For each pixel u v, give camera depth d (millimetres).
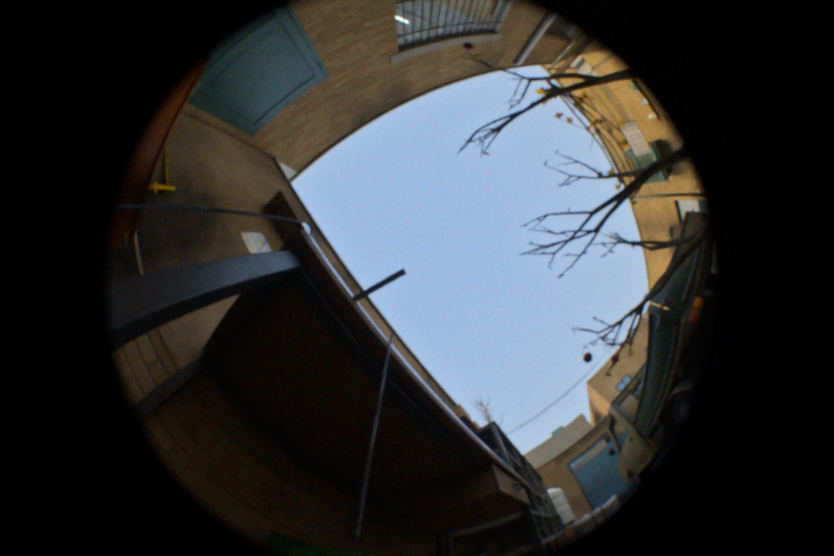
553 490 1547
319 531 290
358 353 416
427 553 395
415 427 487
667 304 527
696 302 292
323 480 530
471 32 1293
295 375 458
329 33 767
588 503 1295
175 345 356
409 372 458
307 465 495
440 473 541
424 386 478
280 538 120
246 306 384
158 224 393
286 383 465
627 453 930
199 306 154
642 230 3199
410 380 456
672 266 312
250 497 240
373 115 2683
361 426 488
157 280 89
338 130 2563
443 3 1393
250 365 458
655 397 611
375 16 726
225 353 455
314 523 314
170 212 475
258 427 493
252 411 468
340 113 2195
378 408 222
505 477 519
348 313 426
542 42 1360
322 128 2283
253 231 1142
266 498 283
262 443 456
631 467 722
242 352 451
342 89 1737
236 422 426
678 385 360
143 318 64
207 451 246
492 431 1270
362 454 516
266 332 437
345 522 400
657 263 2985
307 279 389
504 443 1423
